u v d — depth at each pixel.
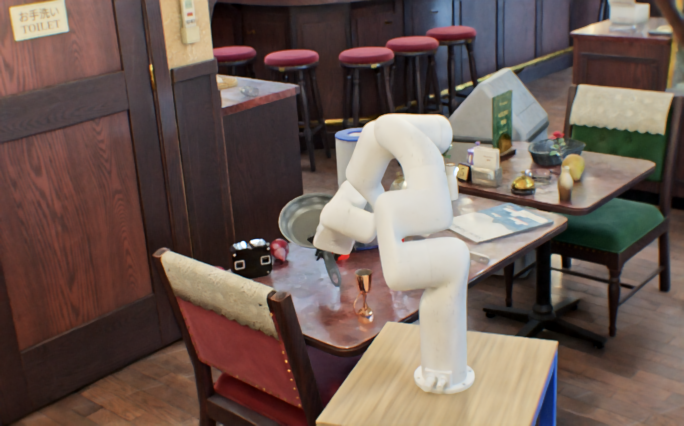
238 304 2.169
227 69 5.990
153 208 3.404
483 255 2.554
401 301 2.366
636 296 3.748
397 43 5.683
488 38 7.026
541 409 2.093
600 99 3.721
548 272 3.413
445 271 1.802
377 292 2.426
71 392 3.304
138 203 3.363
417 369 1.961
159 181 3.402
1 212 2.961
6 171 2.948
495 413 1.802
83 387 3.332
